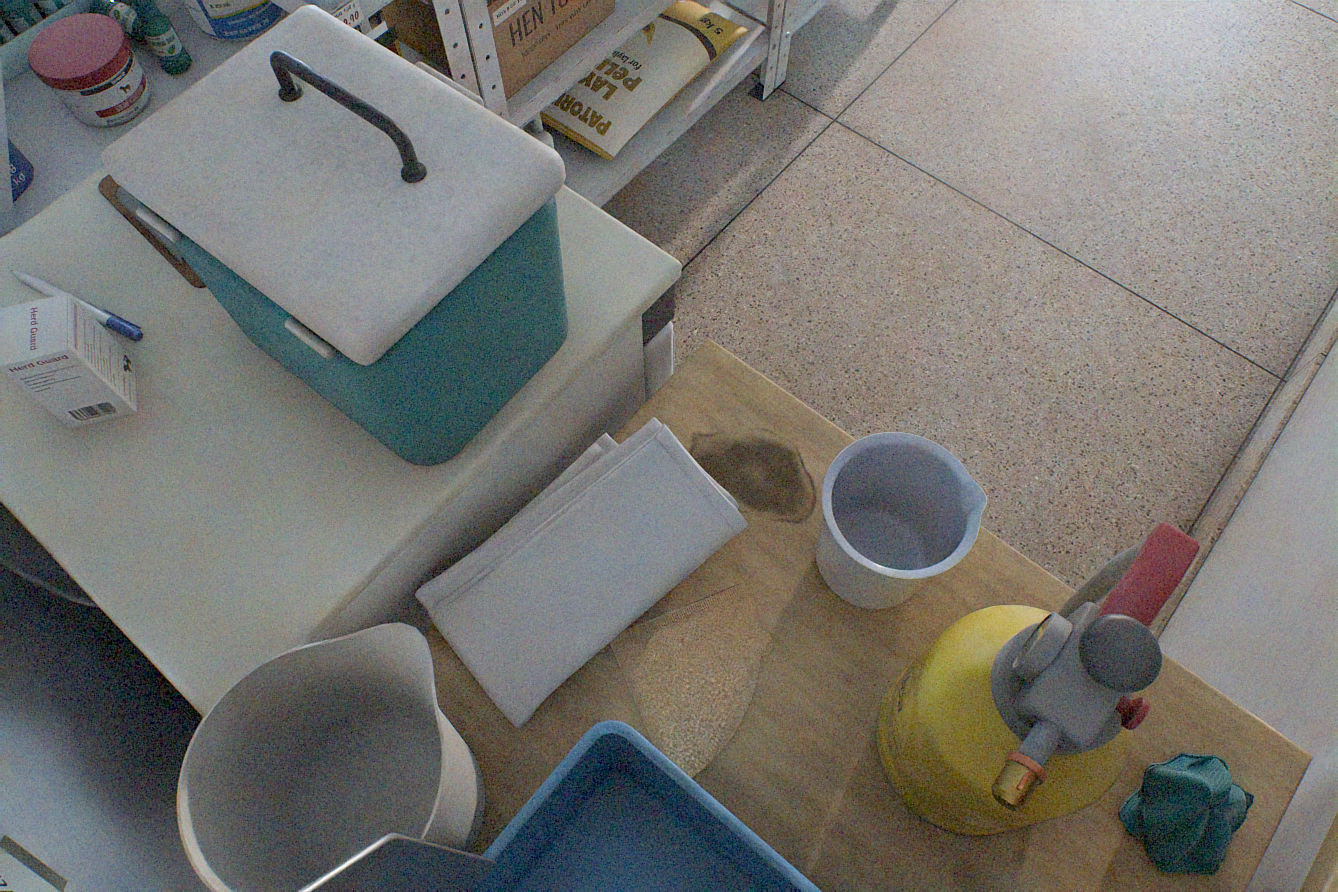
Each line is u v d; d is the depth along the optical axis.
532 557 0.702
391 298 0.518
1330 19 2.111
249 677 0.535
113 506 0.668
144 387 0.712
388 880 0.358
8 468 0.682
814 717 0.698
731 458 0.794
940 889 0.646
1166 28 2.097
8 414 0.702
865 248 1.819
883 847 0.658
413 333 0.547
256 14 0.963
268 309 0.569
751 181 1.895
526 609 0.698
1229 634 1.110
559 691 0.708
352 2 1.018
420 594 0.715
